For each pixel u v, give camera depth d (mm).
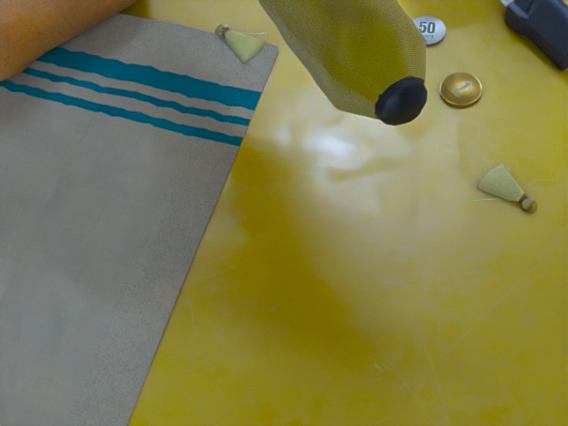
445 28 631
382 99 397
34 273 503
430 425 456
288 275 512
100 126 573
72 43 617
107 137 567
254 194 546
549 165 561
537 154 566
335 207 541
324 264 517
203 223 531
